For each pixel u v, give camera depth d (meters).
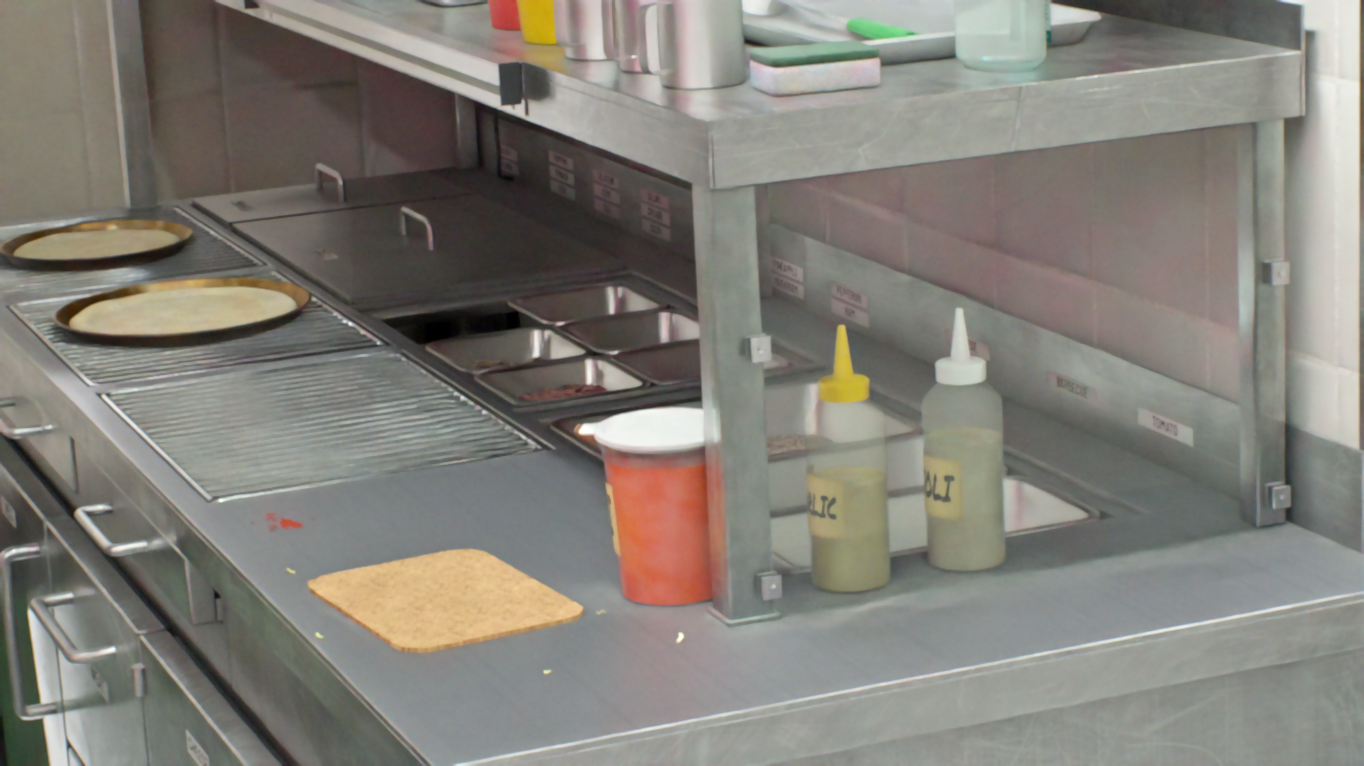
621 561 2.642
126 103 4.517
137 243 4.267
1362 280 2.644
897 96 2.527
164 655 3.163
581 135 2.723
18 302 3.967
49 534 3.651
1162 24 2.855
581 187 4.353
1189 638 2.516
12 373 3.786
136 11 4.496
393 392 3.421
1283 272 2.691
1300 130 2.704
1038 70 2.624
